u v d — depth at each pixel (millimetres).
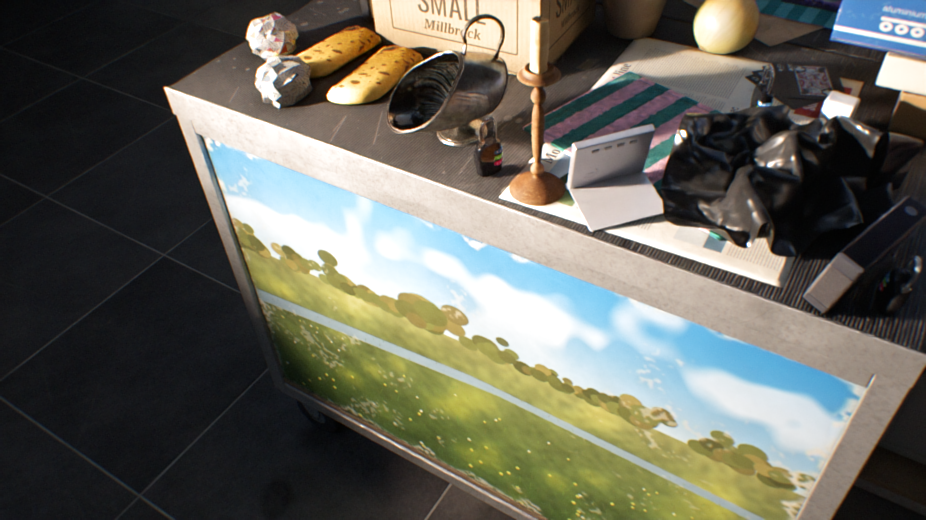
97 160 2257
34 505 1420
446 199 813
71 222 2044
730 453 833
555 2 923
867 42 806
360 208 931
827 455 753
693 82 933
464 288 915
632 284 742
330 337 1197
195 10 3002
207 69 1018
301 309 1192
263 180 1015
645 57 983
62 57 2760
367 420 1319
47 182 2186
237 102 951
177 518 1387
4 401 1607
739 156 757
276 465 1459
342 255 1023
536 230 765
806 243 693
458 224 833
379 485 1417
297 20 1115
